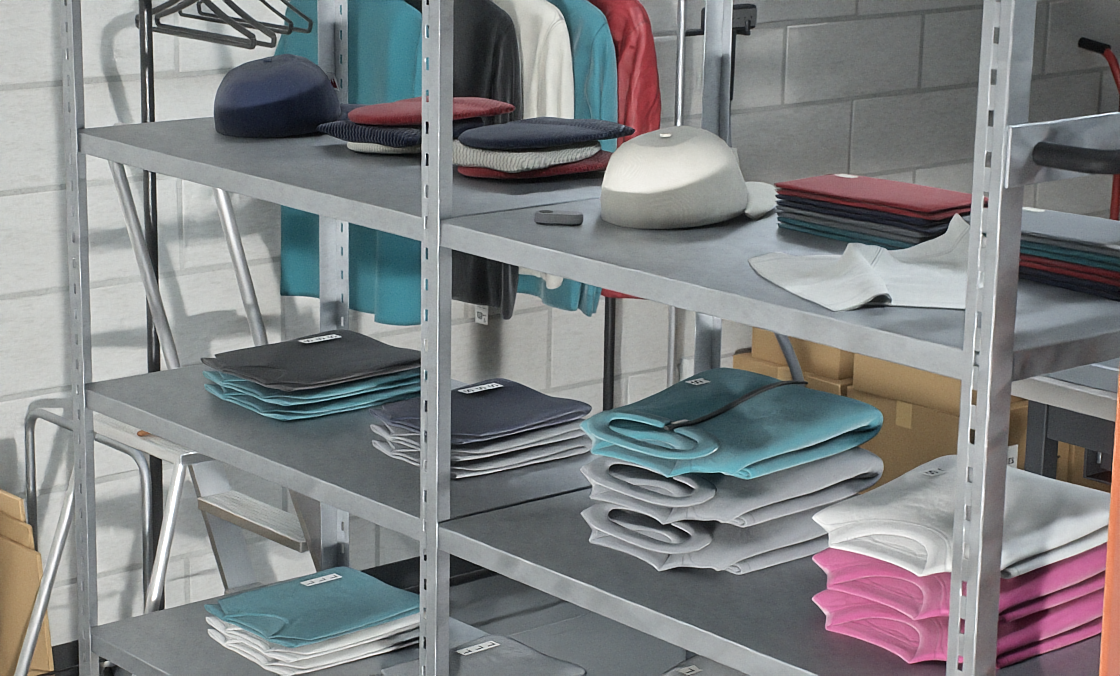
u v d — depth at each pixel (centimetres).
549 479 344.2
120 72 512.2
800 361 619.0
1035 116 704.2
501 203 326.7
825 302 270.2
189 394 385.7
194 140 373.2
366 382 378.6
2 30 493.5
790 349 582.6
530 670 366.8
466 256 527.7
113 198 516.6
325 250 416.6
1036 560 277.8
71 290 386.3
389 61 494.1
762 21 628.0
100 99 510.3
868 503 290.9
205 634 397.7
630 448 307.4
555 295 537.8
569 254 295.5
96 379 522.2
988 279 246.7
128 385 390.5
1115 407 416.4
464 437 342.2
